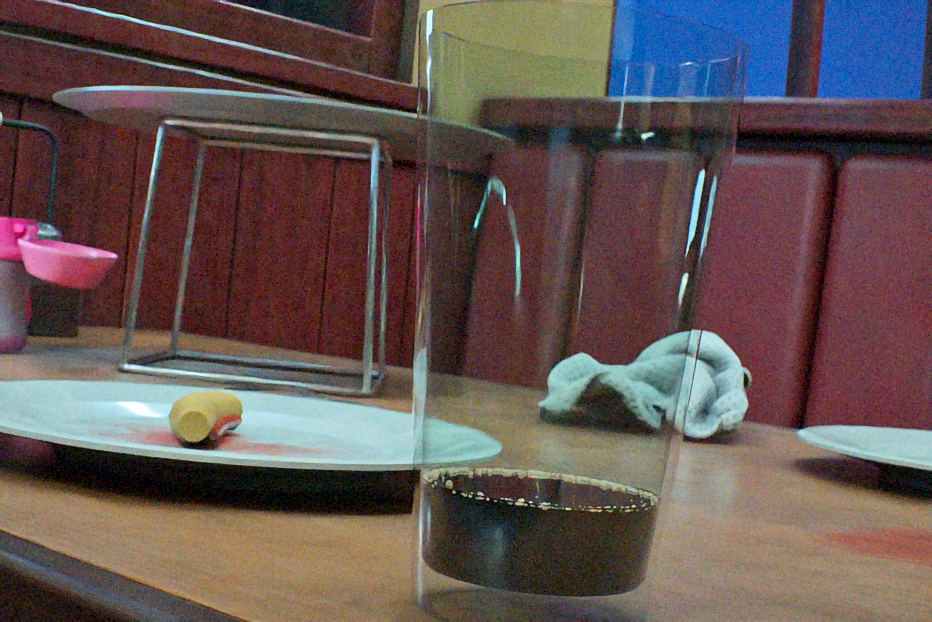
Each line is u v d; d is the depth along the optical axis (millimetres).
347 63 1687
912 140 1484
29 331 1186
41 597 361
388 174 1098
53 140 1246
